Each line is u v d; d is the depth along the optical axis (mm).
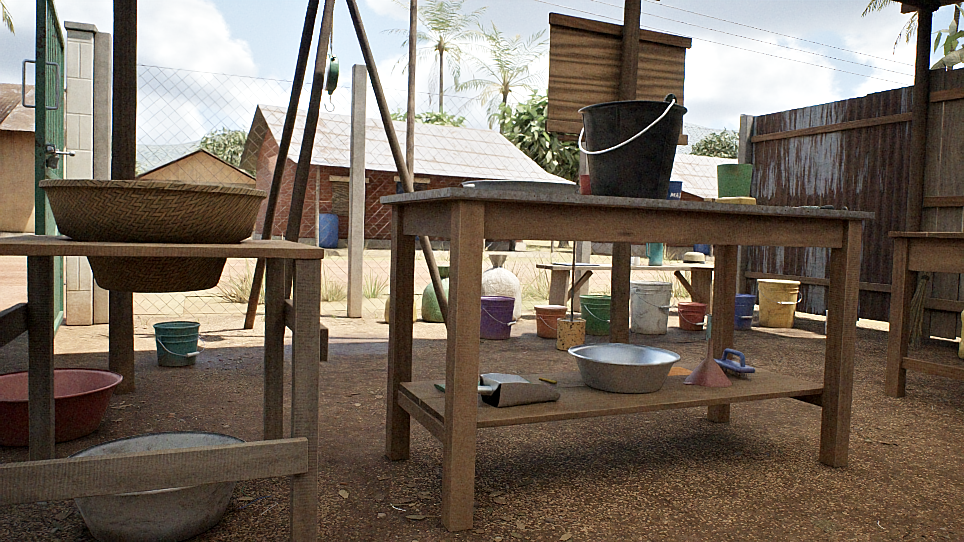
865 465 2082
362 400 2699
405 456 2030
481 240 1532
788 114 6221
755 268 6578
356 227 5072
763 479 1940
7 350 3455
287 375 3103
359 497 1728
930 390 3173
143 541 1410
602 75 3638
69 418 2050
